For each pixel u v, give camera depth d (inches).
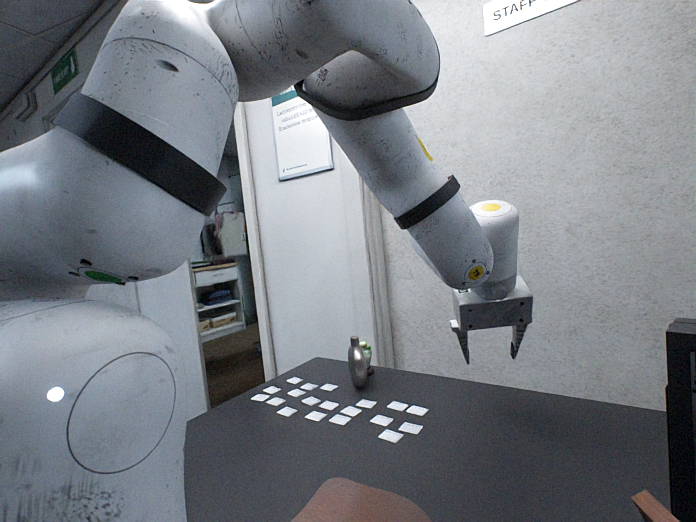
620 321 31.35
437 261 18.09
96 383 5.86
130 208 7.33
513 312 23.72
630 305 30.82
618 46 29.35
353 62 13.97
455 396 29.68
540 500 18.14
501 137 35.13
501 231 20.41
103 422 5.89
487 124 35.72
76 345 5.91
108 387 5.98
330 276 46.67
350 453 23.55
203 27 9.33
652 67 28.32
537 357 35.51
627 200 30.13
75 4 71.64
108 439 5.96
